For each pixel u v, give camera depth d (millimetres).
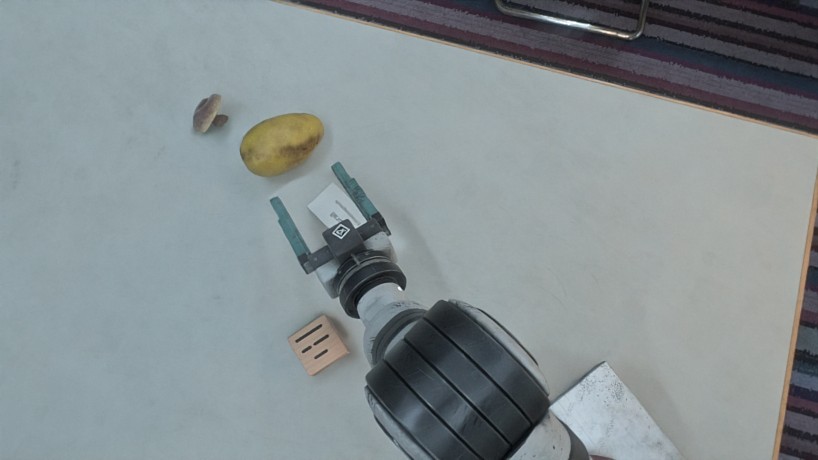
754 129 797
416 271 761
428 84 807
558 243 769
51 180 782
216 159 787
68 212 774
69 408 730
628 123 798
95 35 819
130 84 806
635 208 777
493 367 258
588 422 719
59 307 752
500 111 801
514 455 270
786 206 778
